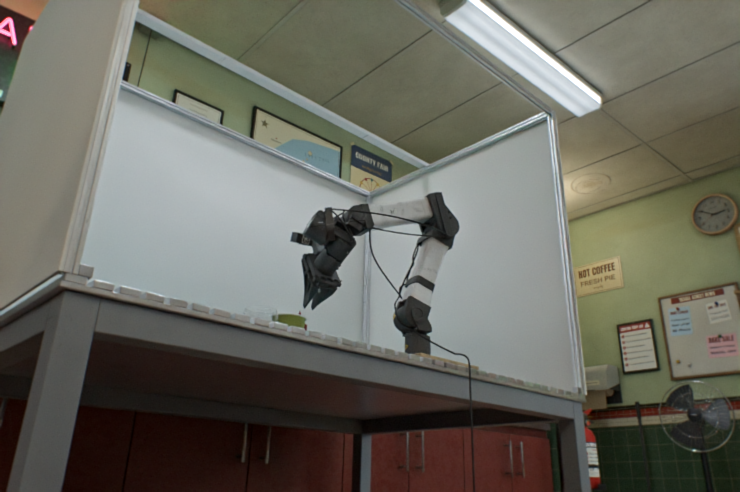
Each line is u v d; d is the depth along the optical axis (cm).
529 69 325.3
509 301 200.6
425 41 321.8
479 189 224.7
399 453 256.5
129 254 187.4
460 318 213.7
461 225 226.1
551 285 190.8
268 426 214.3
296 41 324.3
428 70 343.8
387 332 238.6
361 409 198.3
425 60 335.9
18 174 125.5
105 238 183.5
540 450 322.8
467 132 401.5
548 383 181.9
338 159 384.2
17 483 74.7
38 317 89.2
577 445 164.0
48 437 77.5
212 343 97.0
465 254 220.6
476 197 224.6
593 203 494.0
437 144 416.2
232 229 216.2
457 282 219.5
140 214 193.4
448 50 327.9
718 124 386.2
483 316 206.7
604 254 493.3
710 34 311.8
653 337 443.2
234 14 306.6
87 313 84.9
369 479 221.2
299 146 364.8
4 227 120.1
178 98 316.7
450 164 239.8
